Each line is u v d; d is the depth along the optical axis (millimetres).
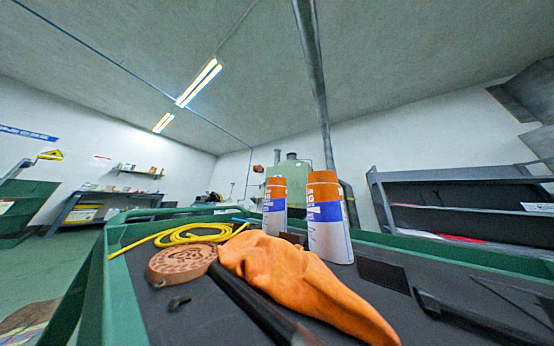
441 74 1265
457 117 1337
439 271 189
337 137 2051
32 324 547
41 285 767
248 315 102
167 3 893
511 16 861
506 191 1004
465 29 936
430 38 998
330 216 222
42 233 1570
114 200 2239
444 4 826
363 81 1385
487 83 1305
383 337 84
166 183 2967
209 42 1109
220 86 1556
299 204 1328
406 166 1425
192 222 361
